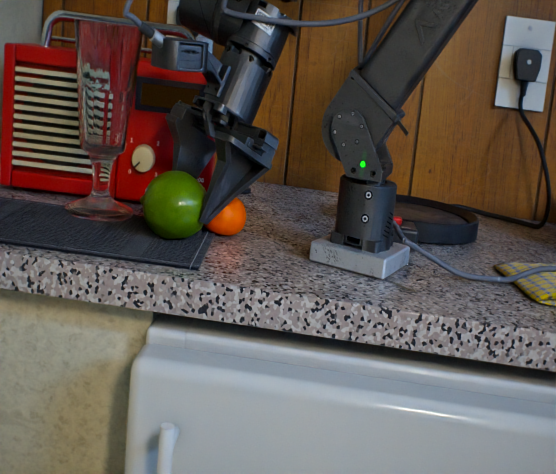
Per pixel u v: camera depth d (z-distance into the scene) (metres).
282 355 0.731
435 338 0.698
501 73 1.184
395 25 0.768
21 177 0.949
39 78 0.942
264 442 0.677
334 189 1.238
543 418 0.667
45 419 0.779
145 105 0.939
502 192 1.222
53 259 0.710
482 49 1.189
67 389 0.772
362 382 0.688
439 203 1.117
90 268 0.709
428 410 0.665
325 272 0.784
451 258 0.910
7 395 0.777
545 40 1.173
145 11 1.214
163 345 0.711
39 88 0.934
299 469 0.679
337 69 1.209
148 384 0.676
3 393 0.777
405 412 0.665
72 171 0.952
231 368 0.681
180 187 0.790
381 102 0.774
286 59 1.211
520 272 0.830
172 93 0.938
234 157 0.795
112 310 0.756
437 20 0.754
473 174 1.220
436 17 0.754
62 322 0.761
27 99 0.935
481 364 0.755
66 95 0.936
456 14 0.749
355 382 0.686
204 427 0.679
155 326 0.741
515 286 0.826
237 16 0.801
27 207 0.873
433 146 1.217
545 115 1.199
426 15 0.757
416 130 1.218
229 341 0.733
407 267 0.844
